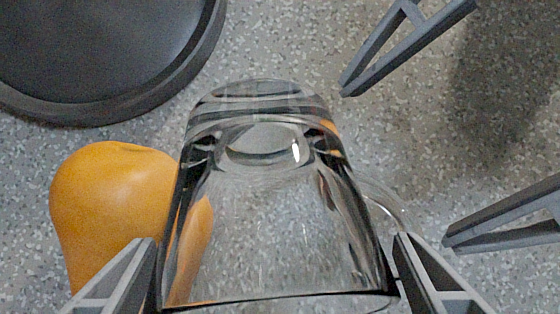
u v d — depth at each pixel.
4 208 0.243
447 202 0.239
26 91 0.238
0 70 0.238
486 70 0.249
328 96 0.249
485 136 0.244
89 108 0.230
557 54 0.250
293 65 0.252
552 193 0.082
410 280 0.090
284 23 0.256
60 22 0.241
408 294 0.092
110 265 0.093
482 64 0.250
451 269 0.089
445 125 0.245
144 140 0.247
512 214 0.087
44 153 0.247
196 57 0.235
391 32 0.099
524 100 0.246
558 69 0.249
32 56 0.239
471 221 0.093
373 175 0.242
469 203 0.239
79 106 0.232
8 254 0.239
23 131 0.249
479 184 0.240
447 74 0.249
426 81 0.249
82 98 0.236
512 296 0.231
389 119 0.246
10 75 0.237
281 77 0.251
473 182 0.240
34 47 0.240
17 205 0.243
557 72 0.248
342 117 0.247
